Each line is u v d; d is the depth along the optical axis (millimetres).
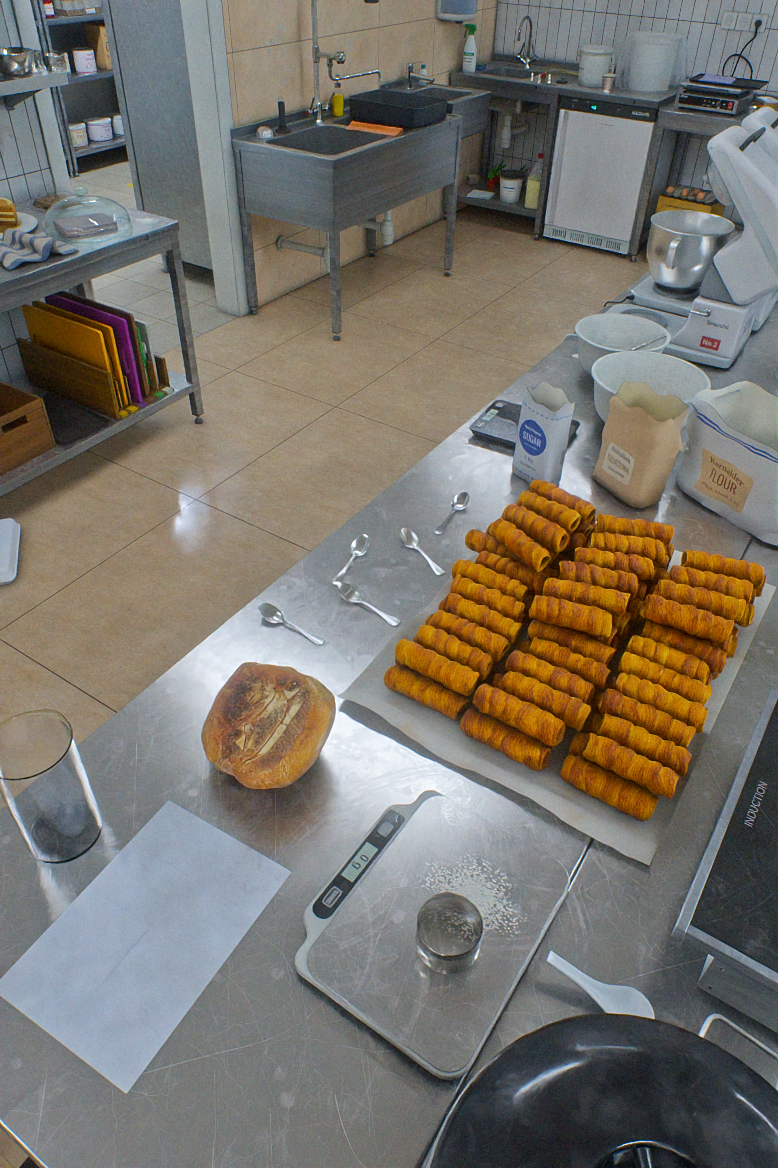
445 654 1268
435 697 1237
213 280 4854
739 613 1286
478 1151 632
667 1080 666
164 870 1052
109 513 3060
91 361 3127
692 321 2173
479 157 5986
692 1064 679
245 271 4346
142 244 2946
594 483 1762
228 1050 892
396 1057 891
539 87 5001
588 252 5389
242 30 3758
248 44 3817
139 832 1093
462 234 5605
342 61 4024
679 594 1308
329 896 1000
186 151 4296
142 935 987
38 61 2878
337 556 1550
